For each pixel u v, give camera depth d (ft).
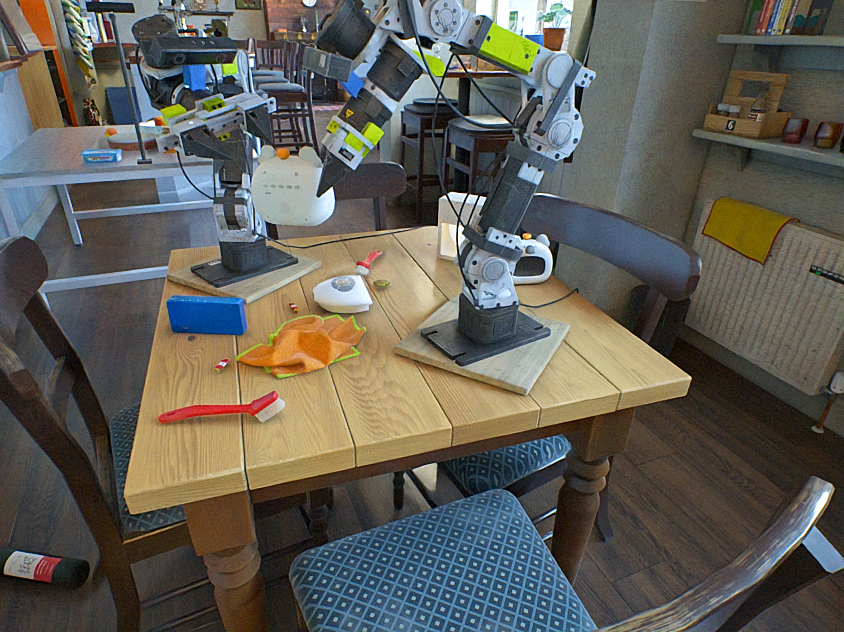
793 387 6.764
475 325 3.033
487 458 3.601
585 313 3.577
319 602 2.690
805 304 6.229
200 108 2.611
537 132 2.555
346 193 5.405
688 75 6.687
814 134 6.098
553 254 10.315
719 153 7.232
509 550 2.955
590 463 3.355
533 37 10.390
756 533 5.064
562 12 9.525
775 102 6.030
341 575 2.805
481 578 2.795
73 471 2.837
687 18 6.311
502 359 2.967
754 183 6.849
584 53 8.752
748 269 6.792
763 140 6.040
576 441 3.318
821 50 5.838
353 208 14.051
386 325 3.385
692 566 4.737
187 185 13.826
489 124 10.006
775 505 5.372
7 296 3.052
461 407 2.659
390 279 4.011
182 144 2.523
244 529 2.641
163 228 12.406
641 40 6.319
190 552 4.775
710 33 6.528
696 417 6.590
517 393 2.770
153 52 2.468
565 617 2.628
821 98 5.970
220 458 2.316
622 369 2.986
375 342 3.198
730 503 5.385
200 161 7.986
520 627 2.569
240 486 2.301
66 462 2.796
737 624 1.736
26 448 5.908
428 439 2.522
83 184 15.698
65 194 10.758
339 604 2.668
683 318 7.508
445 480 5.594
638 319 3.744
